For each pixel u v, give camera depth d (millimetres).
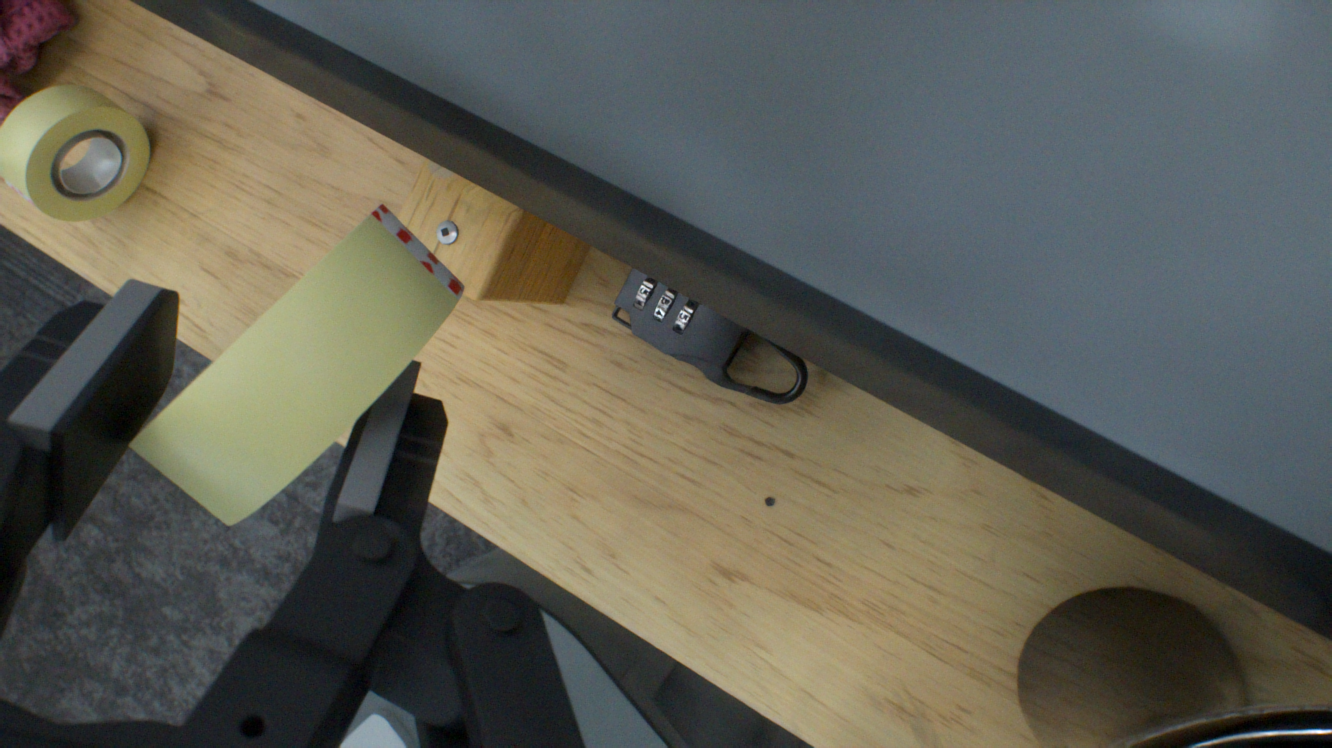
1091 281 93
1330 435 92
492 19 114
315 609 110
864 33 84
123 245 419
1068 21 74
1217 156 75
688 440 346
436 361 375
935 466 321
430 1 119
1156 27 70
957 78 83
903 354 135
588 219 156
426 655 117
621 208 146
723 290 150
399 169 376
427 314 139
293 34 161
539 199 160
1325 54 66
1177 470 119
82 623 1154
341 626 109
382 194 379
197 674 1105
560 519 362
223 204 402
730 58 96
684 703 734
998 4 76
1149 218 83
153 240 414
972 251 100
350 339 129
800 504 335
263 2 154
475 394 371
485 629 116
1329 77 67
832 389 330
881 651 329
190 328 410
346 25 141
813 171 104
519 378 365
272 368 125
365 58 151
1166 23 70
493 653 114
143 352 138
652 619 353
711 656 347
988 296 106
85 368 125
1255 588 134
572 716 112
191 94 404
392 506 132
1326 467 97
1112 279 91
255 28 167
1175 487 124
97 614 1146
